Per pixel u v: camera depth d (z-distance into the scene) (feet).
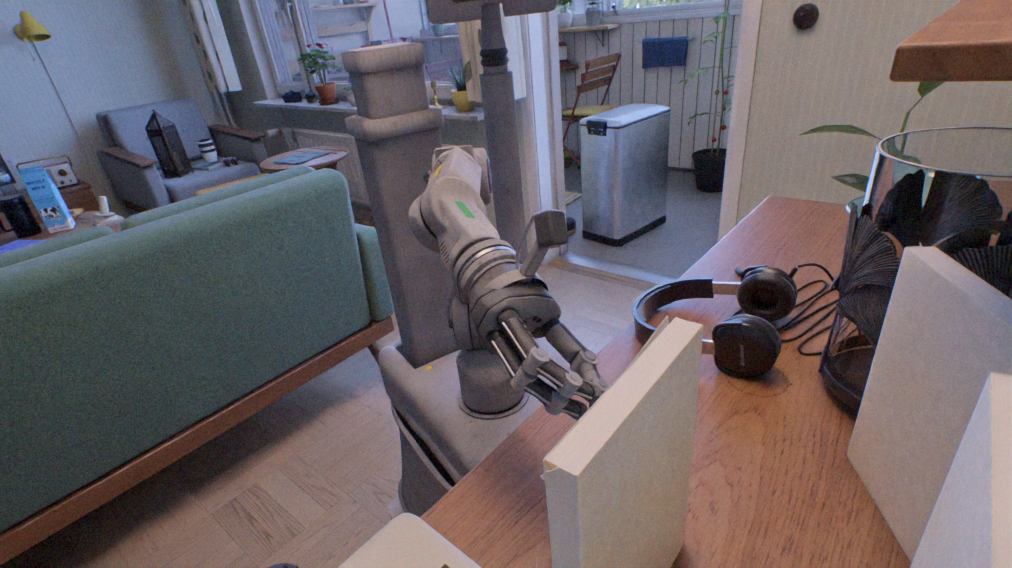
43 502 4.006
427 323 3.258
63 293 3.625
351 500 4.963
